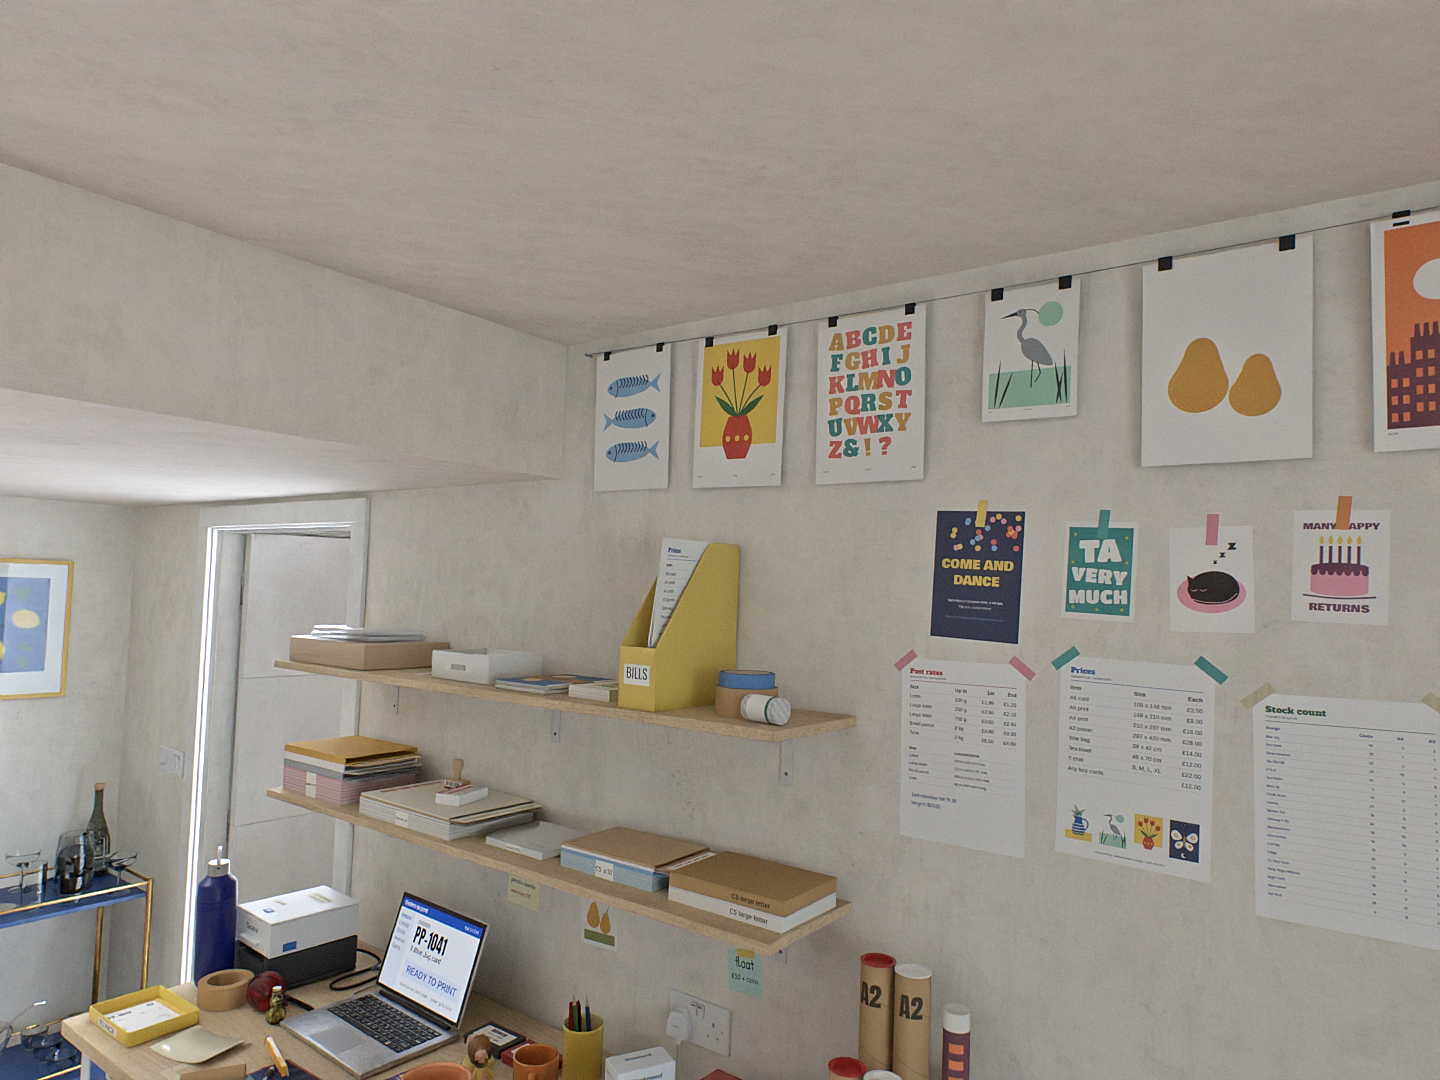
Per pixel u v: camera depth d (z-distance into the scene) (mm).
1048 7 847
